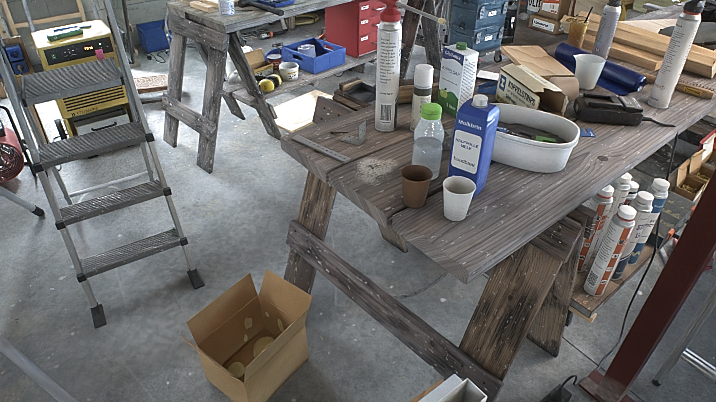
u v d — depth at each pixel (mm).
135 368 1746
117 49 1959
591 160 1248
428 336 1434
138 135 1901
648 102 1543
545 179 1173
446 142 1272
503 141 1192
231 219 2471
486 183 1158
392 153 1271
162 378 1715
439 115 1078
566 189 1139
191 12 2625
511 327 1259
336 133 1359
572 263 1282
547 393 1670
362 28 3357
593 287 1483
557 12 4948
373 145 1305
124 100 2903
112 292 2053
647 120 1402
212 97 2679
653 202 1457
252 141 3133
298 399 1656
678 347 1559
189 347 1828
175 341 1849
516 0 4529
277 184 2730
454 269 951
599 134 1365
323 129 1379
